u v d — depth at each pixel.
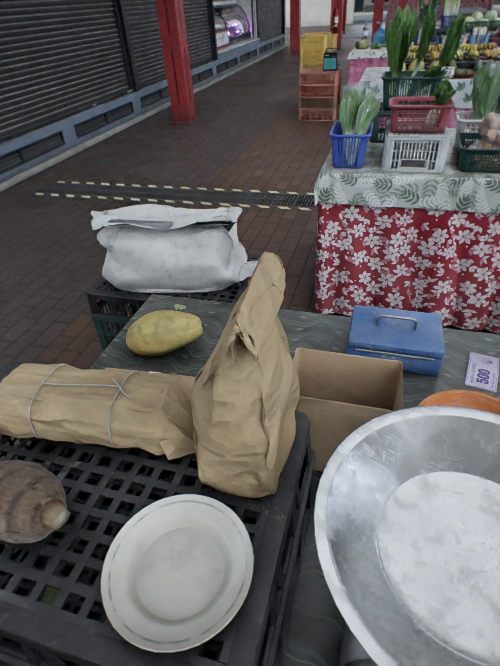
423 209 2.242
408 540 0.465
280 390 0.526
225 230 1.450
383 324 1.102
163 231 1.472
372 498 0.493
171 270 1.466
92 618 0.678
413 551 0.456
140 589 0.491
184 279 1.492
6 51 5.065
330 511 0.451
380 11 14.744
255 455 0.512
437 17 16.460
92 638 0.459
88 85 6.472
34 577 0.513
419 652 0.367
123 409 0.618
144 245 1.452
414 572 0.440
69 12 5.926
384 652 0.350
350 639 0.493
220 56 10.814
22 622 0.475
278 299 0.504
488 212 2.145
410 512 0.490
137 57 7.581
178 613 0.469
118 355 1.183
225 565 0.505
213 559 0.513
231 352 0.427
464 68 4.702
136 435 0.610
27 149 5.456
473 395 0.891
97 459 0.641
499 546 0.455
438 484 0.515
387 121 2.401
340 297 2.660
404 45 2.309
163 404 0.621
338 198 2.308
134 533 0.528
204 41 10.043
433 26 2.338
